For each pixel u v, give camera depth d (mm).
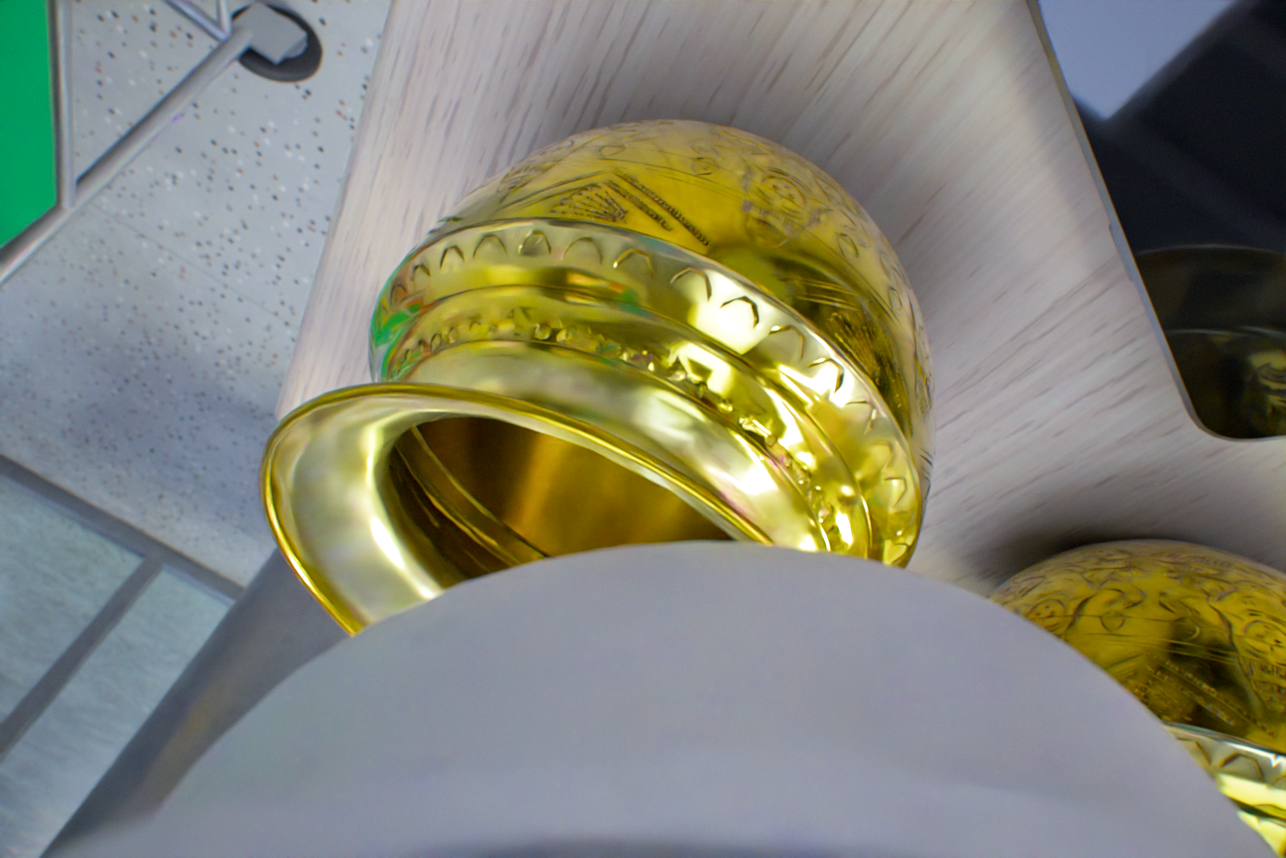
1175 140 178
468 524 235
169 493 2702
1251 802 191
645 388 156
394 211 272
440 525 222
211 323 2093
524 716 53
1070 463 249
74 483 2857
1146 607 216
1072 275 214
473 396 139
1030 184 203
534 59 224
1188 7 165
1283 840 189
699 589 65
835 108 207
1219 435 215
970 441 256
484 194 180
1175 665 203
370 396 148
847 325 164
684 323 158
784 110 211
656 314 158
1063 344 226
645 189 166
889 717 52
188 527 2807
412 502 211
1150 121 178
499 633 63
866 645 59
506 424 248
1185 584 220
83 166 1888
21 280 2228
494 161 248
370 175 266
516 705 55
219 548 2833
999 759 50
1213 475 237
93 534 3060
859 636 60
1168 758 60
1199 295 196
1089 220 204
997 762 50
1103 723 59
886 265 182
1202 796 57
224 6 1345
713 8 201
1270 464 230
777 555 72
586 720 52
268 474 176
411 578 205
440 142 250
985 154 202
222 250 1915
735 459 158
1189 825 52
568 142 187
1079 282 215
